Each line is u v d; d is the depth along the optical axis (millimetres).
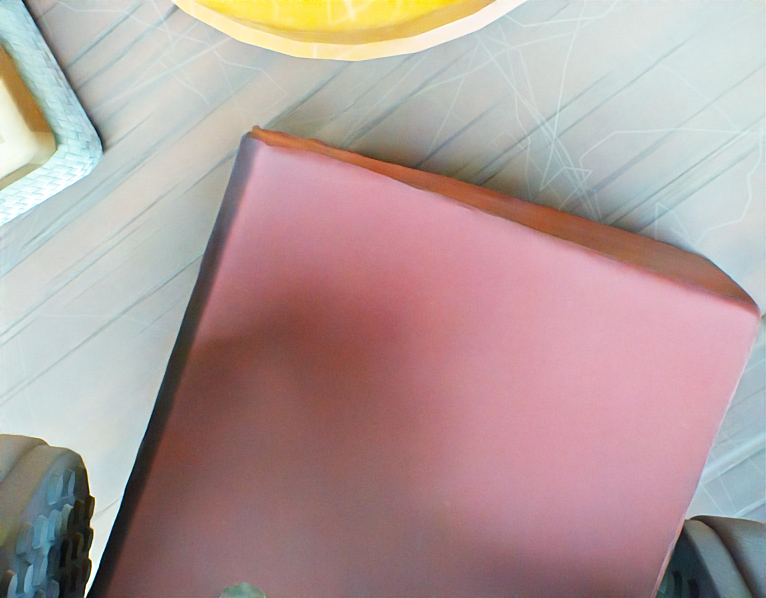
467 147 147
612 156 143
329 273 99
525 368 96
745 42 139
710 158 141
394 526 100
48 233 160
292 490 102
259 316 101
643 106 142
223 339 102
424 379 98
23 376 163
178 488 104
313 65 150
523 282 95
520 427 97
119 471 161
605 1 142
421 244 97
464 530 99
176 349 103
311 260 99
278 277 100
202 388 102
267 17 136
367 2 132
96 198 158
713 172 141
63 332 161
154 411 104
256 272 100
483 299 96
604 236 120
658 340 94
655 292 93
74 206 159
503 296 96
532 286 95
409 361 98
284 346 100
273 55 151
